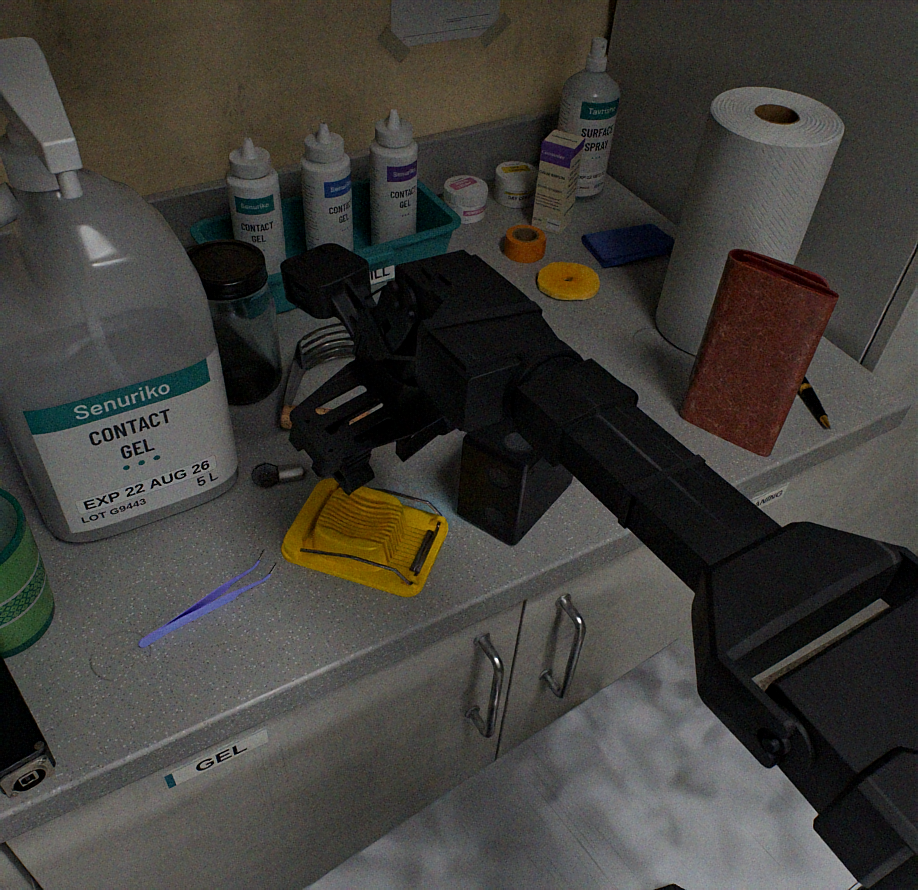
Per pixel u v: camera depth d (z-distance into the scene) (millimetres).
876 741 291
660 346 992
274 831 889
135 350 646
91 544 757
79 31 879
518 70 1171
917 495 1385
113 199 631
